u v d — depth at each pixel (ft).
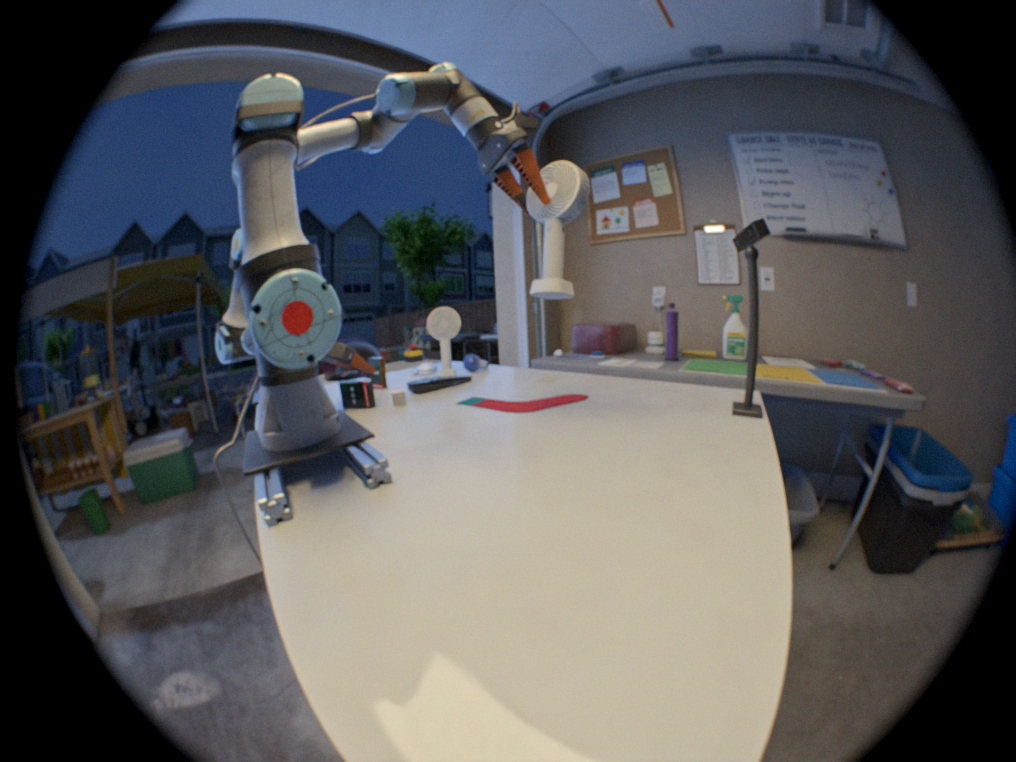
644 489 0.862
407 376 3.168
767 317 3.549
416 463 1.119
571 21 1.886
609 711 0.224
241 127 0.374
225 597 1.593
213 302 11.047
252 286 0.570
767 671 0.190
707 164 3.517
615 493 0.862
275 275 0.586
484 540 0.682
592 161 4.851
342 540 0.625
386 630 0.380
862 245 2.099
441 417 1.707
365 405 1.912
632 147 4.261
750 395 1.373
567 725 0.209
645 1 1.270
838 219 2.274
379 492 0.890
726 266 3.813
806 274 2.950
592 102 4.354
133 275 3.192
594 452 1.169
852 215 2.060
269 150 0.482
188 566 1.649
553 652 0.357
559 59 2.698
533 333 5.493
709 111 3.090
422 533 0.699
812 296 2.957
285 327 0.622
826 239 2.545
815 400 1.812
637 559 0.570
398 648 0.344
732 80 2.504
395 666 0.303
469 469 1.074
